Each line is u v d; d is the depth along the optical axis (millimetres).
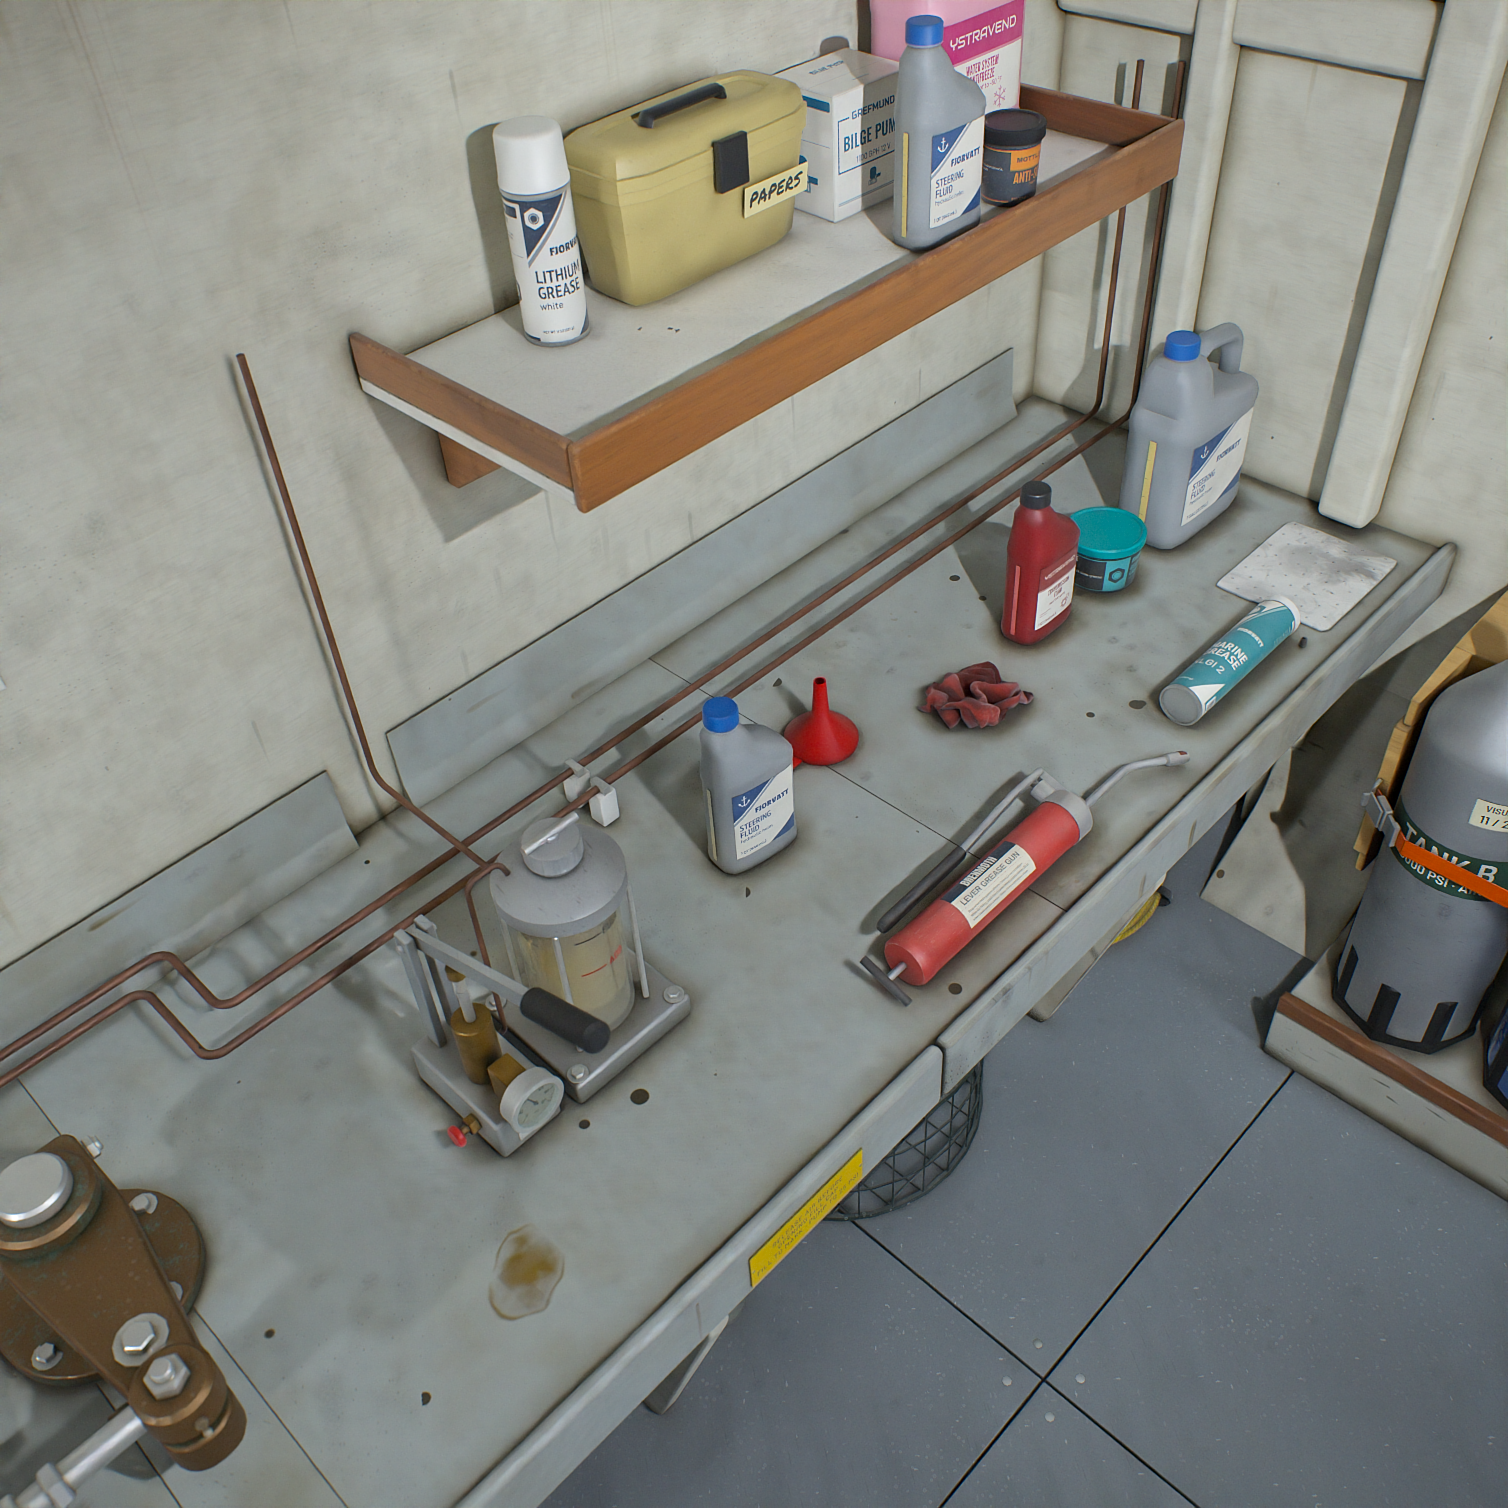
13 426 1170
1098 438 2106
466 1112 1341
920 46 1384
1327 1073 1999
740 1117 1351
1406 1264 1829
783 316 1425
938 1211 1920
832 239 1554
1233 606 1879
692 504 1828
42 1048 1448
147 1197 1305
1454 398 1828
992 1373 1757
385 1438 1150
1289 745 1761
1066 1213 1907
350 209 1300
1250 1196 1910
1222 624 1853
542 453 1210
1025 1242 1880
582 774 1642
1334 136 1765
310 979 1503
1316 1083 2026
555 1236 1272
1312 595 1880
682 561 1858
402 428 1450
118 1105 1400
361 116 1268
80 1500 1128
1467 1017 1912
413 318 1401
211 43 1147
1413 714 1736
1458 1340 1755
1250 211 1892
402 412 1441
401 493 1486
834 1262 1874
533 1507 1159
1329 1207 1892
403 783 1667
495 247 1433
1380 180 1753
